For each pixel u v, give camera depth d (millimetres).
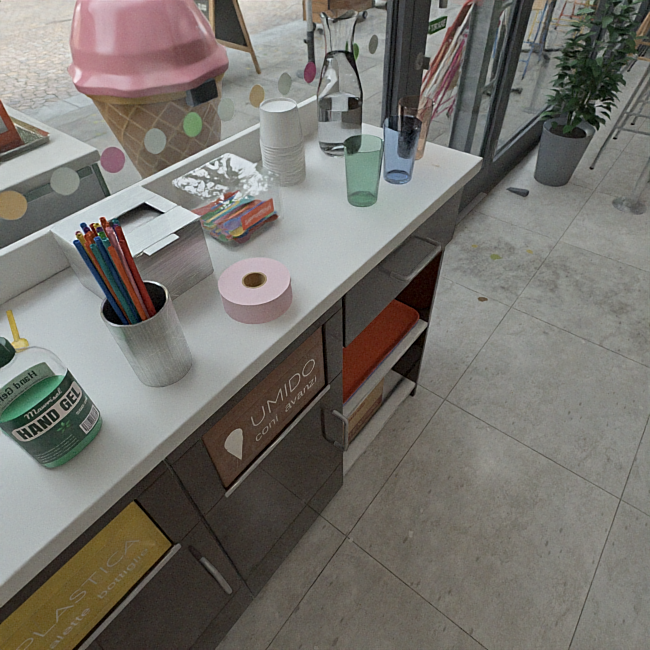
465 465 1447
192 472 626
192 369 580
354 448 1399
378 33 4855
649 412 1565
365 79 3895
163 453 520
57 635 552
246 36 3774
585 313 1901
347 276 700
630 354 1744
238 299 614
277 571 1247
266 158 864
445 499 1373
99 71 1254
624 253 2171
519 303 1952
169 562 688
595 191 2561
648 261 2126
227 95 3712
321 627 1154
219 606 945
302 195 868
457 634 1137
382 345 1259
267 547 1022
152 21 1211
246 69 4148
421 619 1161
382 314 1343
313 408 873
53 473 487
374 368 1181
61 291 691
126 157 2987
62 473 486
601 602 1178
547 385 1653
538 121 2863
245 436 710
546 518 1328
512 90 3560
